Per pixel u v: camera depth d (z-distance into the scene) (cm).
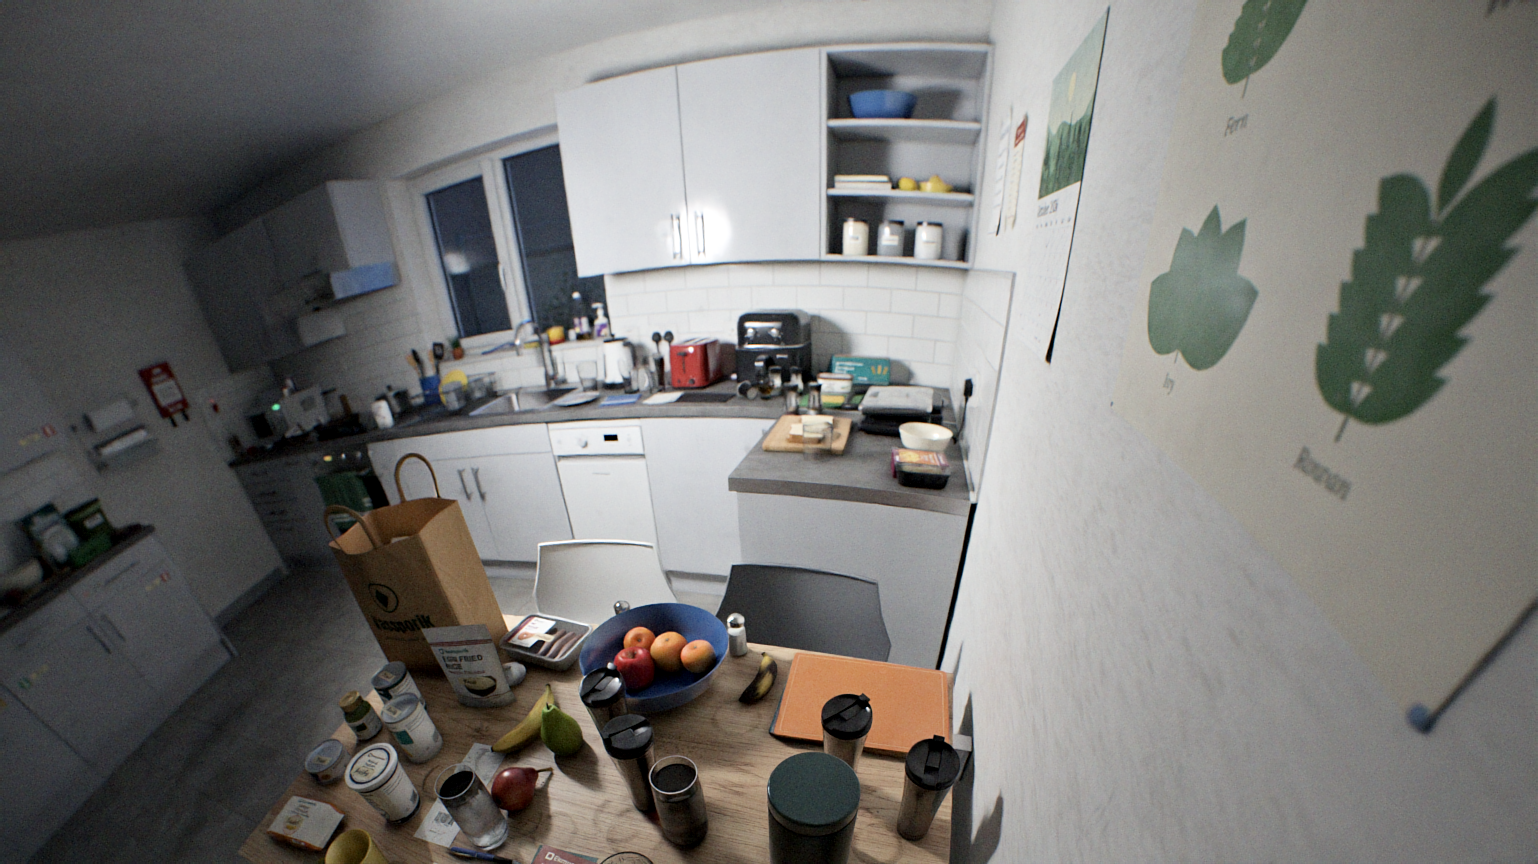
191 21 62.7
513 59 131.4
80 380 158.9
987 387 109.1
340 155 165.8
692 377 200.5
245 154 138.7
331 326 227.5
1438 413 10.1
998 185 97.8
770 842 69.2
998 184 97.7
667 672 103.0
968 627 114.3
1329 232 13.2
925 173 147.2
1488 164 6.9
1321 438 15.6
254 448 251.5
